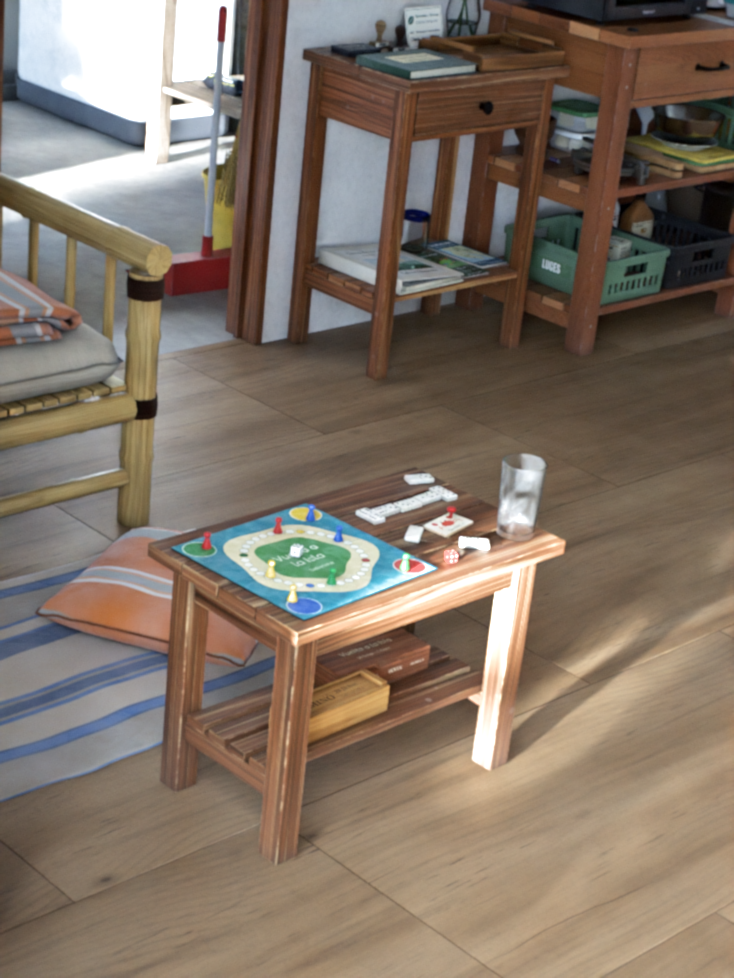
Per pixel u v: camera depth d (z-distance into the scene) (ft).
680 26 17.488
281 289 17.449
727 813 11.039
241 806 10.622
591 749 11.541
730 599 13.600
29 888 9.760
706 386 17.613
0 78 14.618
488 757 11.184
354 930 9.703
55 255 19.284
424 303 18.693
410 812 10.731
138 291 13.031
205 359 16.989
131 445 13.493
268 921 9.702
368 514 10.726
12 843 10.099
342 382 16.796
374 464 15.199
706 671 12.585
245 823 10.476
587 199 17.560
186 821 10.438
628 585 13.647
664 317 19.363
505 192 19.082
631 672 12.473
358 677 10.745
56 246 19.557
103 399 13.223
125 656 11.994
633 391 17.303
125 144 23.569
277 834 10.066
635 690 12.259
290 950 9.506
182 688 10.417
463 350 17.867
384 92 16.118
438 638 12.642
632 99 17.214
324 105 16.676
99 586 12.061
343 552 10.289
